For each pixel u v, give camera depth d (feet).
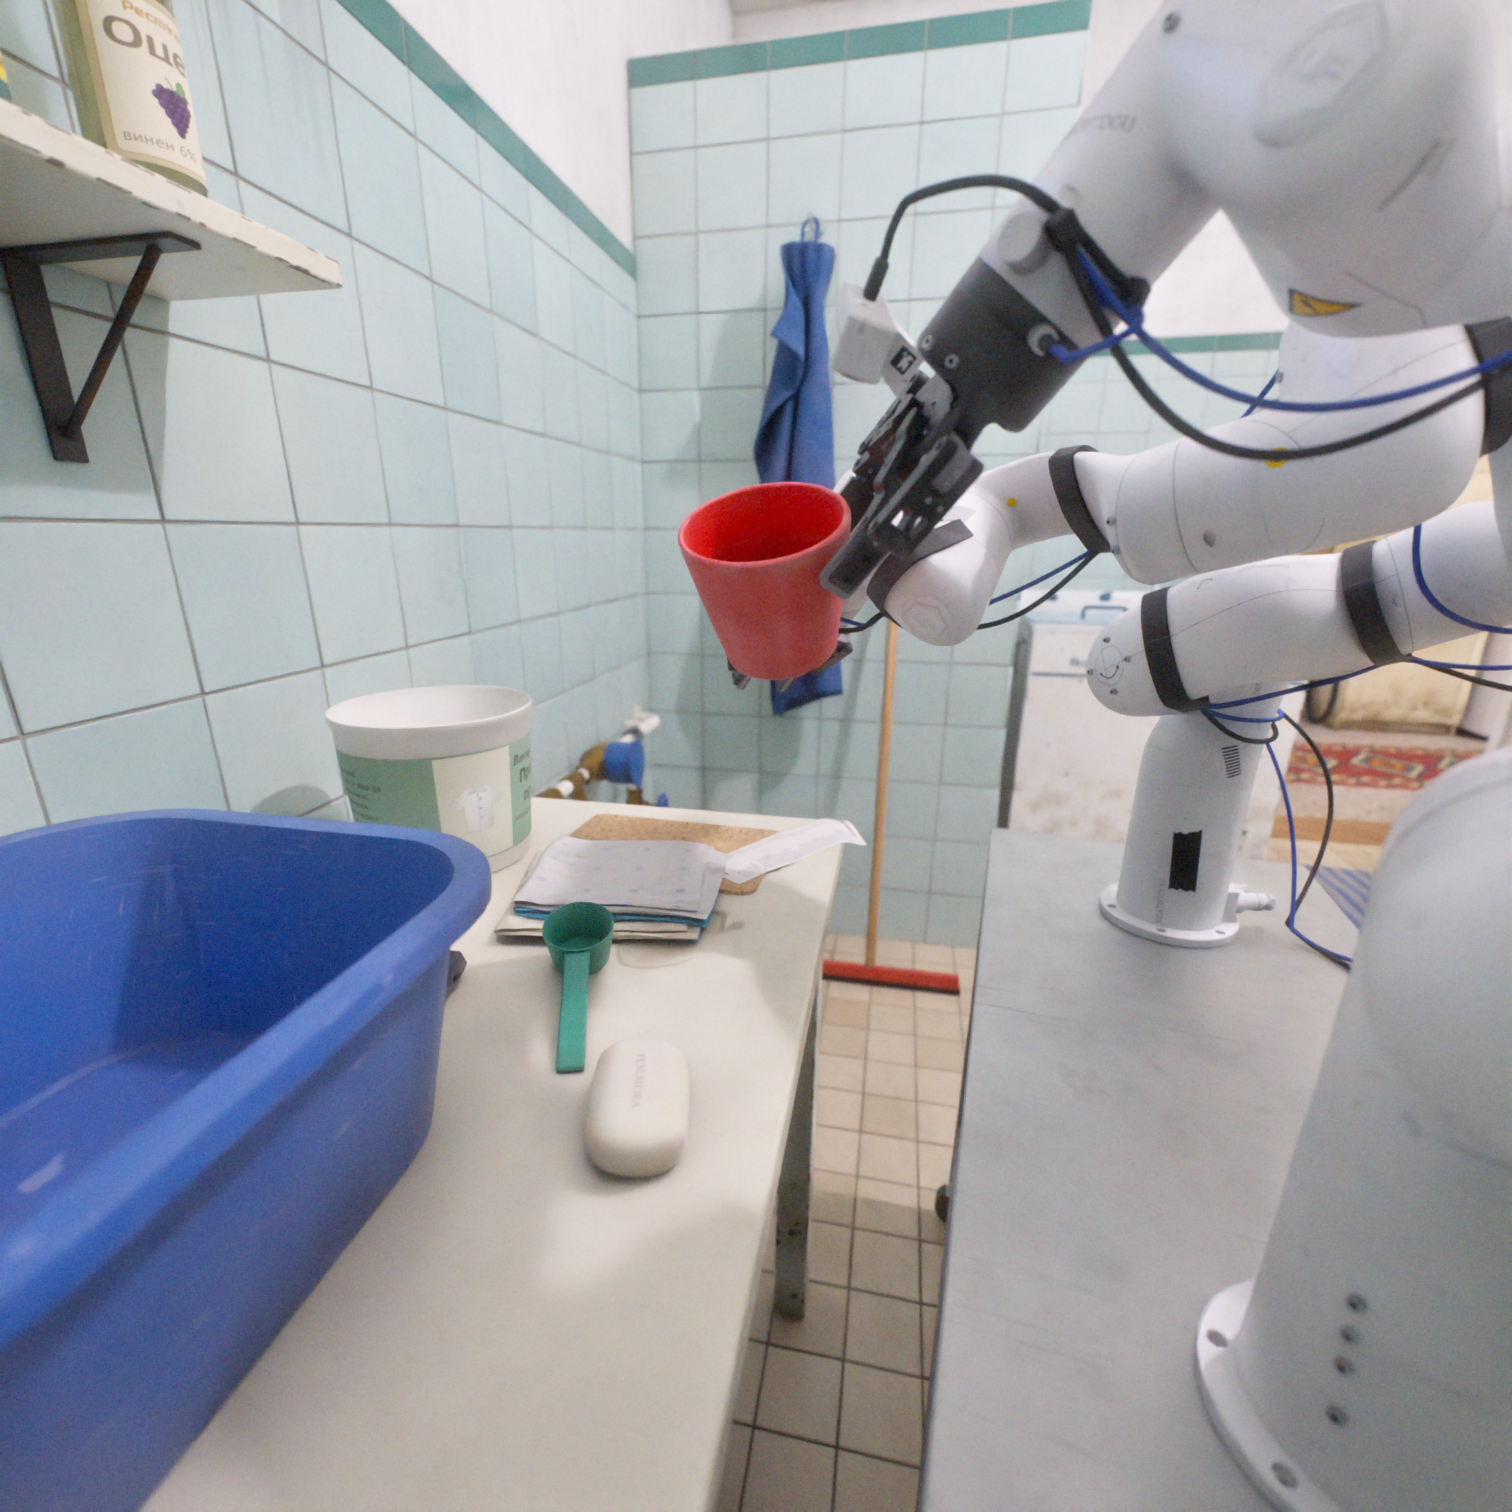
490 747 2.274
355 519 2.842
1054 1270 1.314
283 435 2.491
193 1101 0.774
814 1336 3.380
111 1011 1.542
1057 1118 1.655
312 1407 0.942
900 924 6.609
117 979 1.545
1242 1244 1.362
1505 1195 0.786
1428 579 1.587
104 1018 1.533
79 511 1.891
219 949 1.581
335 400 2.702
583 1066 1.524
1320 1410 0.972
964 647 5.767
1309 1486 0.990
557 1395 0.955
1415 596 1.620
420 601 3.261
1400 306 1.013
